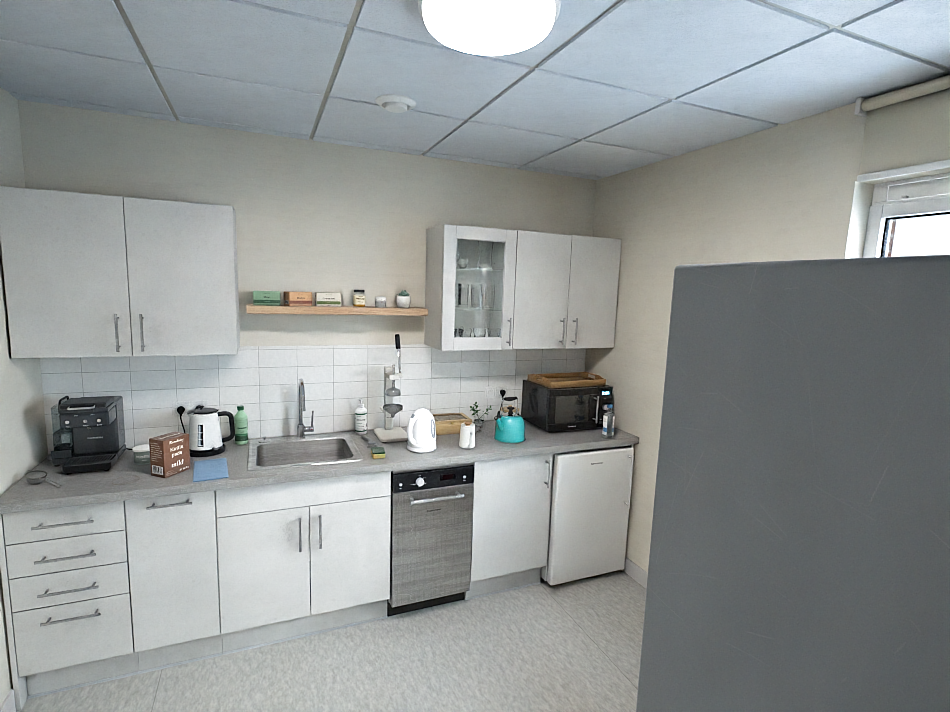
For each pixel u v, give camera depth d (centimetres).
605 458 304.5
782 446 16.3
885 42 150.4
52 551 205.1
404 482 258.8
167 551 221.7
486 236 286.9
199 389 270.1
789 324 16.0
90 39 165.7
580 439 303.7
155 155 248.6
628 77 180.7
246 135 262.6
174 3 142.2
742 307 17.6
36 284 211.7
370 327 301.7
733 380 18.0
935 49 153.5
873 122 189.3
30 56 180.5
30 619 205.5
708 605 19.2
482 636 262.6
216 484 221.9
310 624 258.4
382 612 273.2
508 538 290.3
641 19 142.2
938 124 171.3
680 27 145.7
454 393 328.1
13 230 206.4
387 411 287.7
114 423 240.6
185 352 236.6
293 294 268.0
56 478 219.3
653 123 228.6
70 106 232.7
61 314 216.4
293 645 251.5
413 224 303.0
